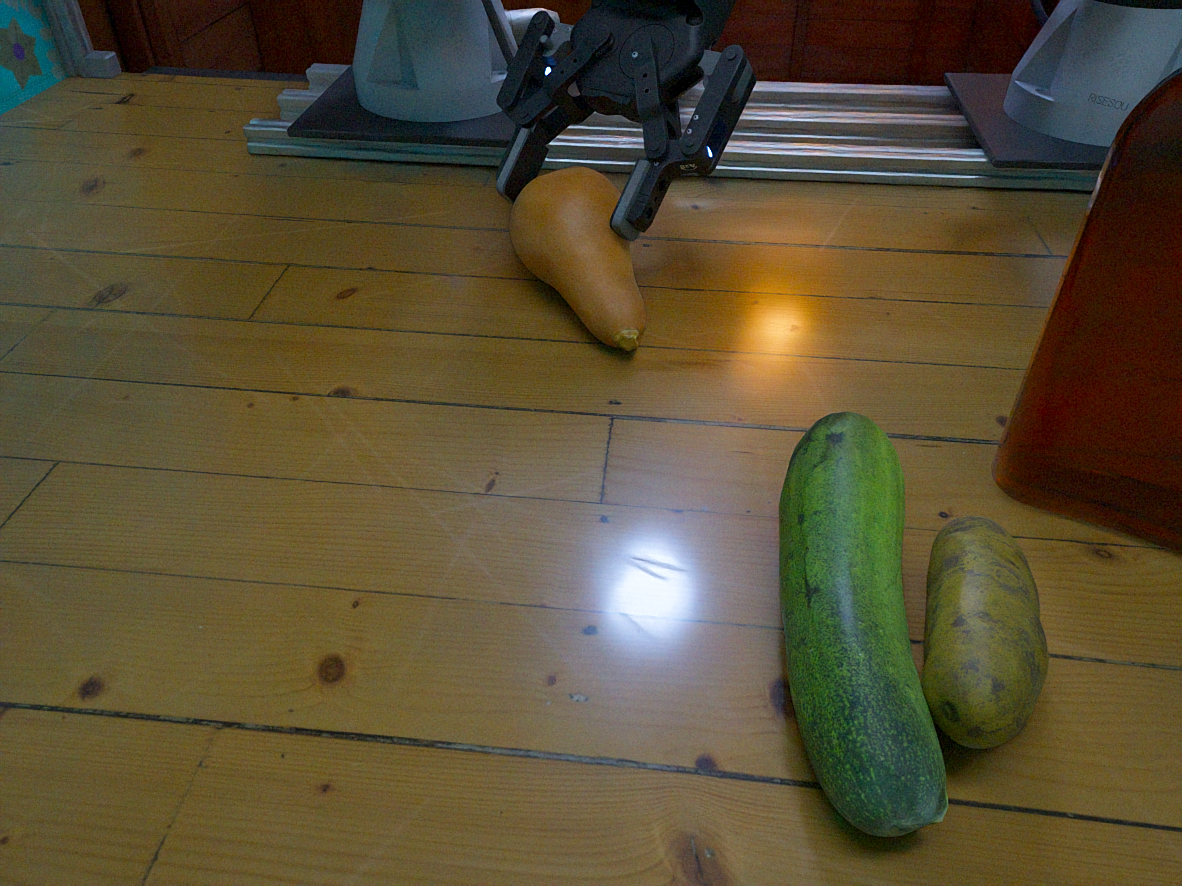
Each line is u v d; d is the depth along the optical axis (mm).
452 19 643
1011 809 284
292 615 342
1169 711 311
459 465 409
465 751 298
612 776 291
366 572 359
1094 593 352
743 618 341
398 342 488
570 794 286
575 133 716
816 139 698
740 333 496
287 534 375
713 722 306
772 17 3287
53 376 463
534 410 441
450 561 364
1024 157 615
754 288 534
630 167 659
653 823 279
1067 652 330
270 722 307
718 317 509
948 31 3231
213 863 270
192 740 302
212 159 680
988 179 636
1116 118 617
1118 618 342
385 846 274
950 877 267
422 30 642
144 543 372
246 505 389
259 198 628
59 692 317
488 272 549
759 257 563
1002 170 632
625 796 286
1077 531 378
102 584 355
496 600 348
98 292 528
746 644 332
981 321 505
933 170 640
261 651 329
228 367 469
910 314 511
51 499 392
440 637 334
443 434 427
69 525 380
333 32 1348
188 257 561
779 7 3269
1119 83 610
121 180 649
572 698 314
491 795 286
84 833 278
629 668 323
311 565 362
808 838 276
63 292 527
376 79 671
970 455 415
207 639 334
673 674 321
